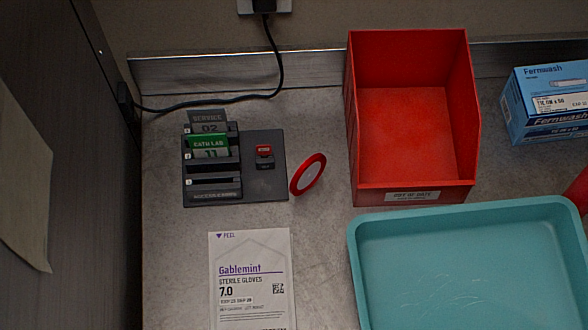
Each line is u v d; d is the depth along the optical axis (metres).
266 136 1.009
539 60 1.052
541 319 0.934
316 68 1.011
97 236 0.786
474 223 0.966
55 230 0.640
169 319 0.906
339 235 0.967
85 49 0.803
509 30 1.004
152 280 0.924
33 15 0.629
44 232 0.605
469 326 0.924
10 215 0.531
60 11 0.715
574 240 0.936
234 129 0.968
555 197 0.948
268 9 0.866
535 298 0.945
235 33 0.946
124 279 0.903
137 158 1.058
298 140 1.020
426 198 0.972
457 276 0.950
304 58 0.985
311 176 0.963
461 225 0.966
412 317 0.923
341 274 0.945
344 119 1.038
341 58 0.994
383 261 0.951
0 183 0.517
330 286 0.937
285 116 1.034
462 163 0.983
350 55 0.915
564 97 0.975
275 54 0.960
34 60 0.621
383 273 0.944
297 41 0.976
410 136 1.030
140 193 1.058
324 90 1.056
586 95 0.978
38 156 0.607
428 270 0.950
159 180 0.980
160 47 0.957
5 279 0.515
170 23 0.913
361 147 1.017
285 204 0.979
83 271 0.719
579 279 0.931
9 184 0.534
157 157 0.994
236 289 0.908
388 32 0.933
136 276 0.979
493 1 0.940
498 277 0.953
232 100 1.031
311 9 0.916
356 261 0.894
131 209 0.983
